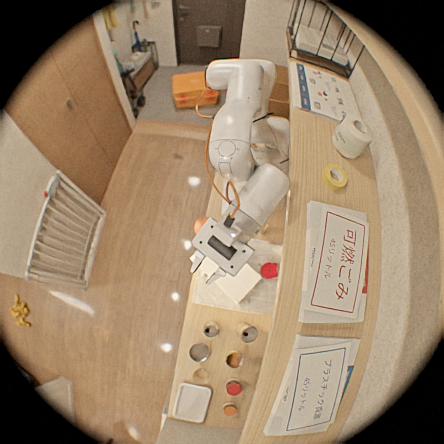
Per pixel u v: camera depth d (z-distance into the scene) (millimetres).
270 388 340
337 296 374
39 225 1027
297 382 322
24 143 767
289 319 384
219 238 341
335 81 601
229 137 367
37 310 1515
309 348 344
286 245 426
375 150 495
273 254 908
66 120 1084
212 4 1551
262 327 819
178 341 1567
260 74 435
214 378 746
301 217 445
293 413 299
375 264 421
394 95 367
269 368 354
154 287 1686
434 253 251
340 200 462
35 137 851
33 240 988
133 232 1809
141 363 1485
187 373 748
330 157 497
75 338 1489
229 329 813
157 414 1332
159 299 1660
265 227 864
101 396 1331
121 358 1482
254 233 412
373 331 374
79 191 1400
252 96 420
